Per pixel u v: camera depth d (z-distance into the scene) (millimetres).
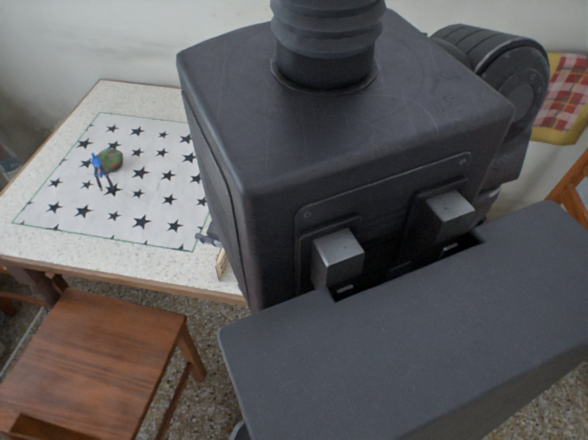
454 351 222
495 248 263
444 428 242
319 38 234
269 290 281
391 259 319
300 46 238
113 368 1184
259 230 231
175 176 1218
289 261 266
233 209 250
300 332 229
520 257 259
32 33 1471
